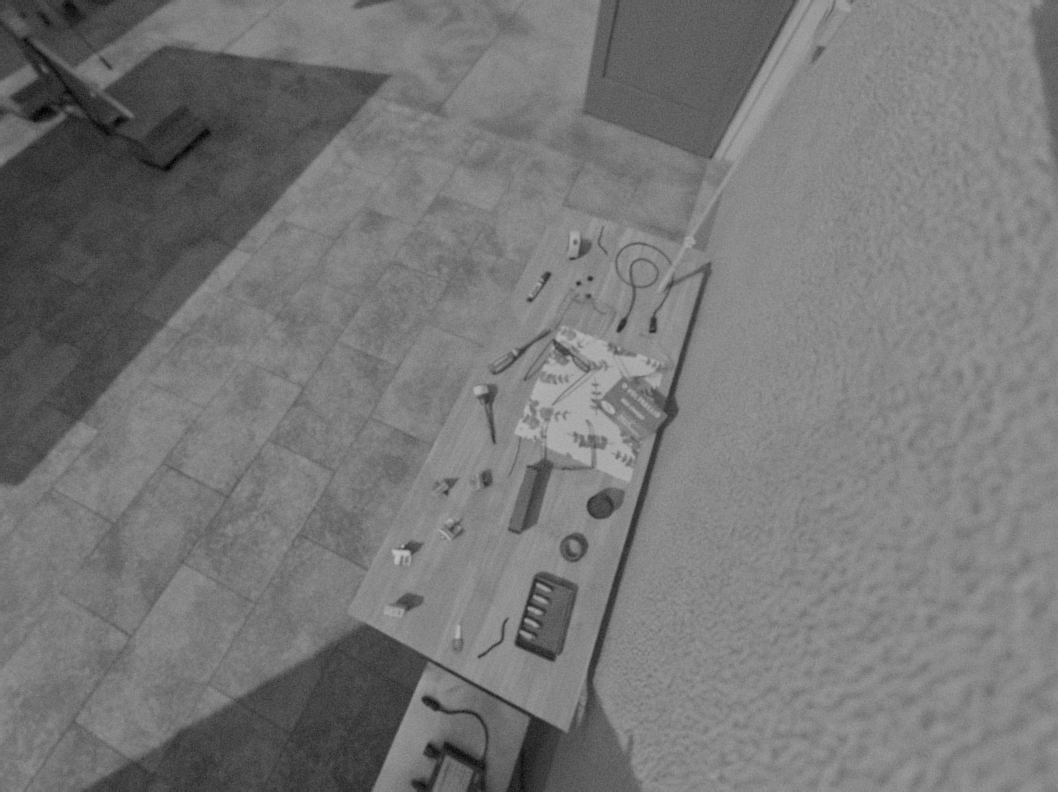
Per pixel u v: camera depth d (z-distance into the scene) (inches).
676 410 39.55
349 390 71.03
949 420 11.70
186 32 115.57
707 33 75.78
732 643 17.29
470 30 116.52
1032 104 13.20
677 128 92.81
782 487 18.17
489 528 34.44
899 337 14.86
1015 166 12.90
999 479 9.86
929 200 16.17
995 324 11.49
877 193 20.03
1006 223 12.41
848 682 11.57
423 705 37.32
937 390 12.47
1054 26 13.56
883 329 15.84
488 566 33.25
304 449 66.74
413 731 36.55
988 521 9.73
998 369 10.92
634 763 21.24
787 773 12.32
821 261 22.87
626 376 40.15
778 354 23.51
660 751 19.35
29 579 58.82
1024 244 11.59
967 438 11.00
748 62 75.79
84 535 61.26
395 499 63.56
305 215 87.55
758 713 14.36
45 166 93.35
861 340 16.86
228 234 85.31
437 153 95.61
